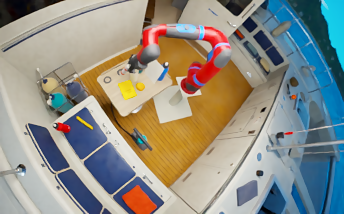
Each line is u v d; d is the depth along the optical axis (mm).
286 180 1140
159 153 1674
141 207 974
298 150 1389
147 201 1008
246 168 962
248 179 942
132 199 971
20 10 449
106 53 1642
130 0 1106
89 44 1269
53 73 1165
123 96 1011
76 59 1300
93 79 1608
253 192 887
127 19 1345
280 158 1175
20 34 565
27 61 783
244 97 2567
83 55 1340
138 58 651
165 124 1811
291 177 1194
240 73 2748
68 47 1069
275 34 1973
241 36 2400
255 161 1018
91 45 1306
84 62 1454
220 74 2472
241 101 2496
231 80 2547
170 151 1732
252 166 991
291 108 1559
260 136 1122
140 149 1604
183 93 1339
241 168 948
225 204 812
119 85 1022
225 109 2269
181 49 2295
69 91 1096
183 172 1716
